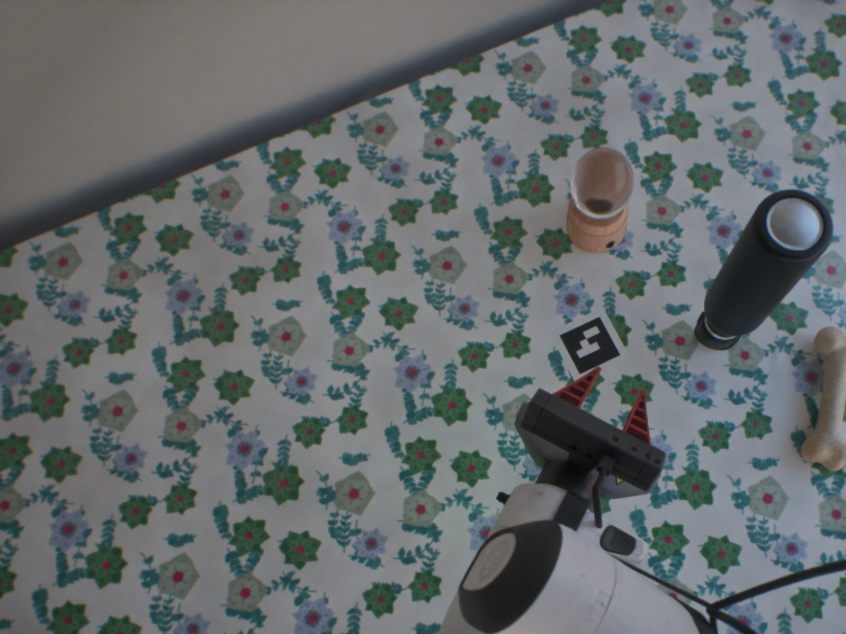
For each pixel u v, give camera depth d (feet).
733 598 1.276
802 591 2.284
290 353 2.452
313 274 2.516
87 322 2.475
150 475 2.358
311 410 2.408
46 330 2.468
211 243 2.541
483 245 2.543
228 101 2.560
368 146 2.628
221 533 2.318
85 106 2.324
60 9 2.007
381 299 2.497
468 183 2.596
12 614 2.260
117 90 2.322
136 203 2.575
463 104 2.668
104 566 2.294
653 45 2.728
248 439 2.386
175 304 2.490
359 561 2.300
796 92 2.685
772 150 2.630
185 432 2.391
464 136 2.639
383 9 2.490
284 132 2.821
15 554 2.301
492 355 2.453
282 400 2.416
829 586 2.288
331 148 2.626
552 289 2.507
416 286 2.508
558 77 2.695
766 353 2.458
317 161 2.614
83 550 2.305
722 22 2.751
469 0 2.620
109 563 2.296
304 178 2.599
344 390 2.424
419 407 2.412
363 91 2.805
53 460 2.368
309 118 2.811
